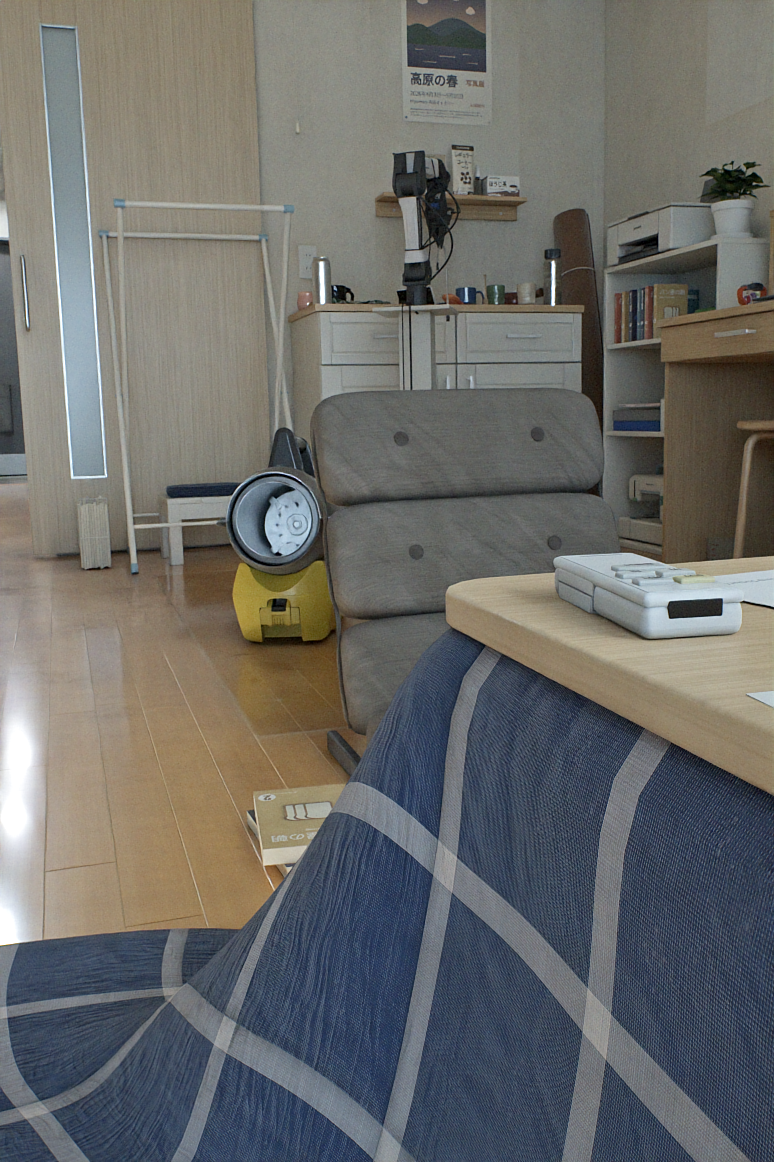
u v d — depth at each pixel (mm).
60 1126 680
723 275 3041
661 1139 352
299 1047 564
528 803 454
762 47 3272
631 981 371
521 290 3809
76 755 1538
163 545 3671
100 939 926
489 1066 476
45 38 3543
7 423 9142
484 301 3740
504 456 1589
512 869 472
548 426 1619
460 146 3988
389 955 540
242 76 3734
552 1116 419
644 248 3583
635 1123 366
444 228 3488
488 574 1542
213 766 1474
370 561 1497
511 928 471
